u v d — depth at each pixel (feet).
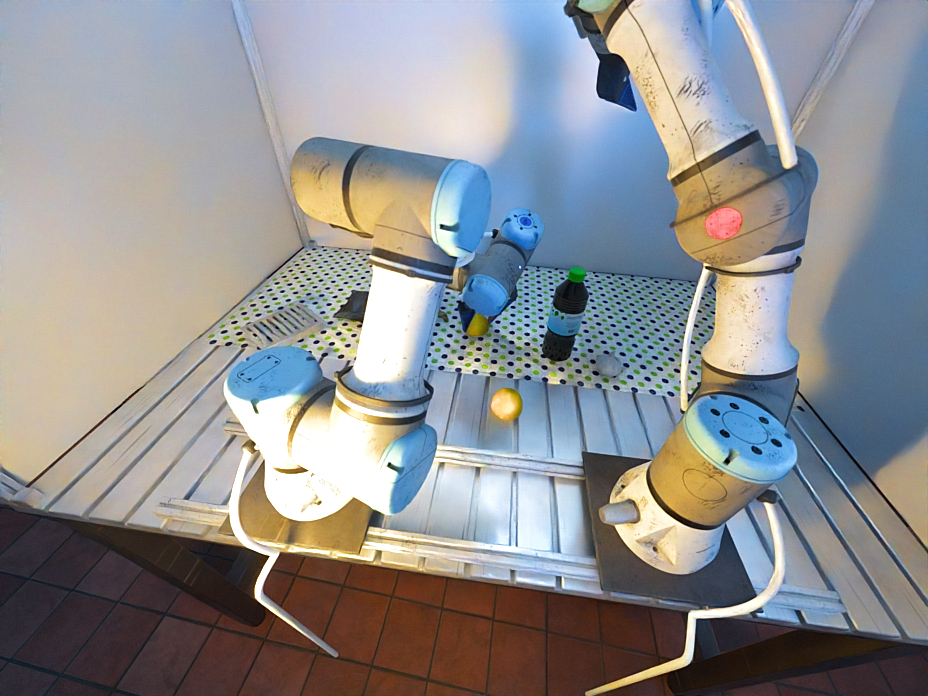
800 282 2.328
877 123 1.935
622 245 3.202
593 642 3.221
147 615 3.215
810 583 1.402
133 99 1.824
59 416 1.653
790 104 2.415
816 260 2.226
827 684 3.061
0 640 3.030
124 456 1.690
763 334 1.174
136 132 1.856
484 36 2.369
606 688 1.733
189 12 2.074
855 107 2.072
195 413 1.904
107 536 1.762
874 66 1.984
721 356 1.280
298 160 0.961
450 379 2.192
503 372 2.257
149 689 2.848
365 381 0.976
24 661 2.938
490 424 1.939
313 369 1.167
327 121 2.816
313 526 1.405
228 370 2.163
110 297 1.819
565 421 1.979
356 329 2.531
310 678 2.945
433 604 3.387
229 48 2.385
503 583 1.395
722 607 1.265
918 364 1.633
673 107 0.843
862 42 2.069
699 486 1.096
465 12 2.302
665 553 1.317
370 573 3.561
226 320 2.548
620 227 3.098
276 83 2.685
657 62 0.826
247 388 1.085
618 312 2.862
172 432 1.805
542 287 3.118
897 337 1.731
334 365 2.241
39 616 3.170
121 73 1.755
